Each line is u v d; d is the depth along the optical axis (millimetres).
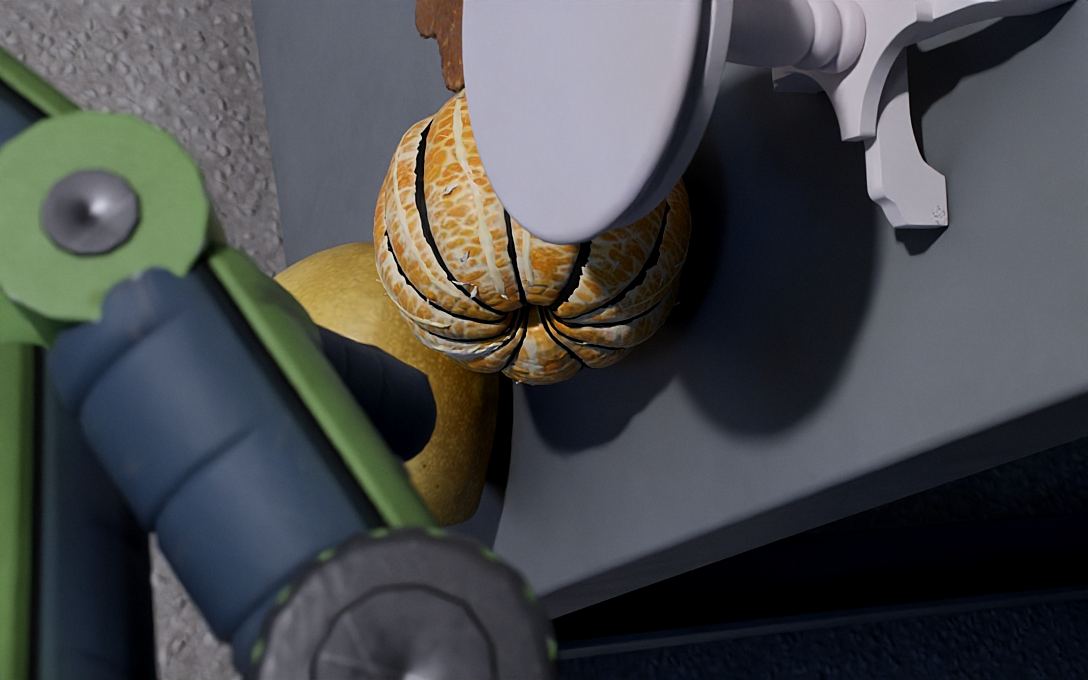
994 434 246
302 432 117
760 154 287
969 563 599
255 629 115
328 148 470
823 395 273
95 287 119
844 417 269
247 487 115
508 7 230
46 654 113
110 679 114
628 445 329
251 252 539
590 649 492
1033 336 232
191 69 548
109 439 120
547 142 221
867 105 238
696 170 305
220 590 116
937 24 232
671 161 204
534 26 224
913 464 263
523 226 229
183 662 491
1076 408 235
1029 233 232
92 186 121
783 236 282
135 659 118
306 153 486
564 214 218
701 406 305
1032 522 618
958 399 245
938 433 249
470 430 355
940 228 248
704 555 338
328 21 467
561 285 280
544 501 361
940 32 237
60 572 120
